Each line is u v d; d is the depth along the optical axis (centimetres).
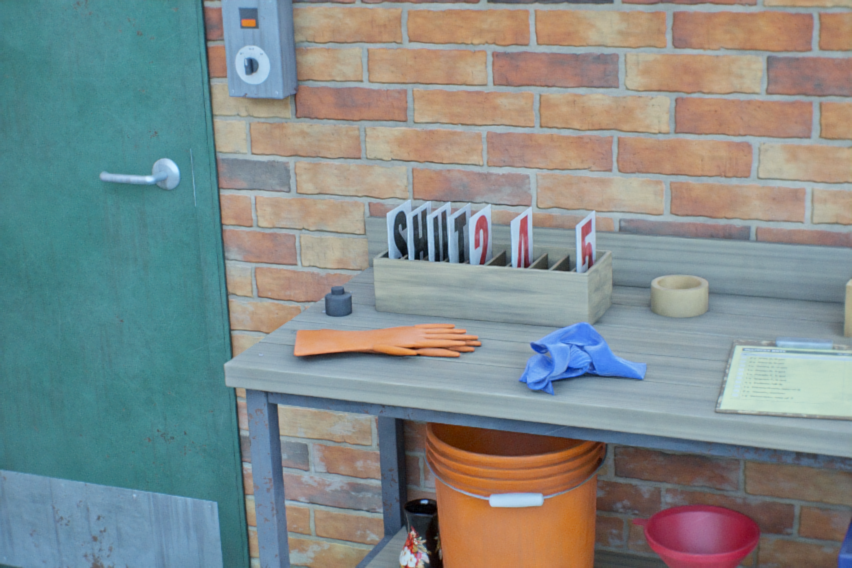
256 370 255.0
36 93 329.9
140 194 327.1
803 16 263.8
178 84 315.7
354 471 326.2
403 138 299.5
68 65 324.7
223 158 316.4
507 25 284.7
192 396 337.1
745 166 275.2
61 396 351.4
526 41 284.2
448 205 282.0
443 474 268.7
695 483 296.8
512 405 238.5
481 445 288.7
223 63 310.0
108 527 357.1
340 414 323.4
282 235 316.3
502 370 248.7
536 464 260.0
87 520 359.0
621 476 302.5
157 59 315.9
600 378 243.4
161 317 334.2
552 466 260.1
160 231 327.8
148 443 345.6
